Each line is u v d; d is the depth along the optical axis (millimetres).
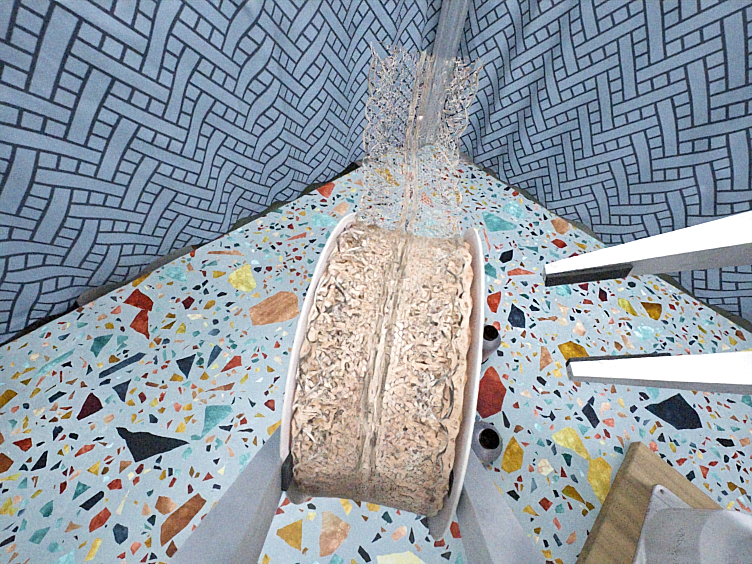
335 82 576
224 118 478
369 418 94
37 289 443
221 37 413
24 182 362
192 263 561
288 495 107
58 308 479
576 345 528
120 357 455
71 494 361
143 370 448
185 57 402
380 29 575
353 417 96
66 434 395
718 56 440
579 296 589
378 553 353
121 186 446
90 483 369
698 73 461
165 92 401
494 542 71
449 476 98
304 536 357
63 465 376
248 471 88
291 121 563
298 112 571
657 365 107
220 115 472
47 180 376
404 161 152
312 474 105
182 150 458
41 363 442
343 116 646
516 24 598
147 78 378
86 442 392
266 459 94
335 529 363
